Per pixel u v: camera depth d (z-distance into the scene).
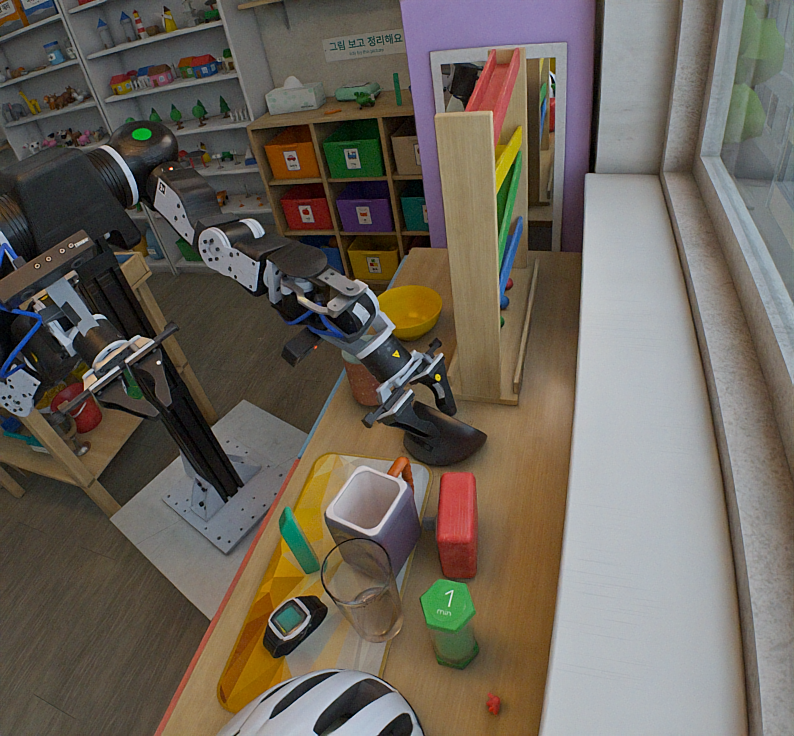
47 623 1.414
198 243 0.704
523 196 0.909
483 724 0.454
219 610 0.602
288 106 2.107
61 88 2.572
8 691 1.255
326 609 0.545
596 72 1.097
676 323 0.593
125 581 1.503
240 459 1.162
